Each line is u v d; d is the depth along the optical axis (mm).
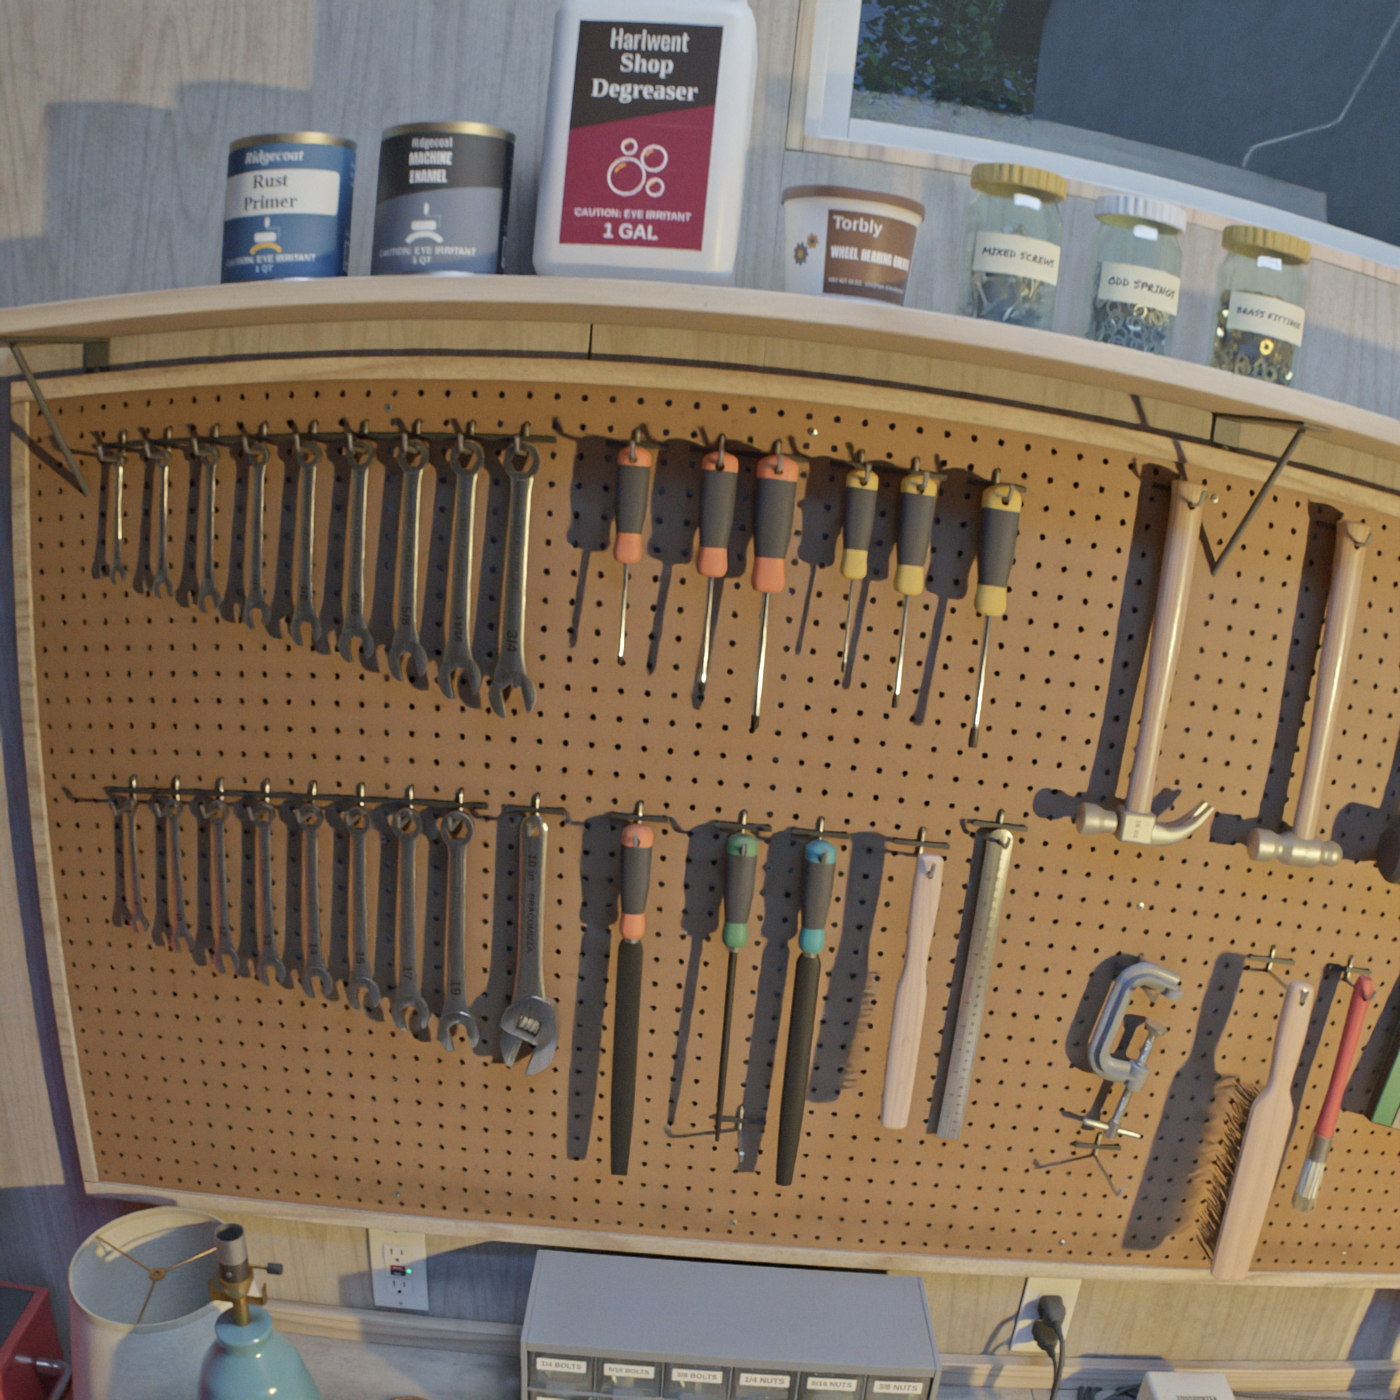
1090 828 1148
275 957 1219
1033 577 1092
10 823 1191
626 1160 1305
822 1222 1400
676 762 1167
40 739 1129
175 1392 1185
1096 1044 1273
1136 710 1148
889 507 1064
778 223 968
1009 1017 1291
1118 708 1147
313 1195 1375
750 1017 1290
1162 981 1236
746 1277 1385
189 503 1037
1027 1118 1345
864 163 942
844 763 1170
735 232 819
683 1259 1448
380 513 1053
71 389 971
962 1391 1510
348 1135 1341
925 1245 1420
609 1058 1304
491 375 997
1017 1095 1332
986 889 1215
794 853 1209
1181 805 1190
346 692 1127
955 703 1145
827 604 1103
